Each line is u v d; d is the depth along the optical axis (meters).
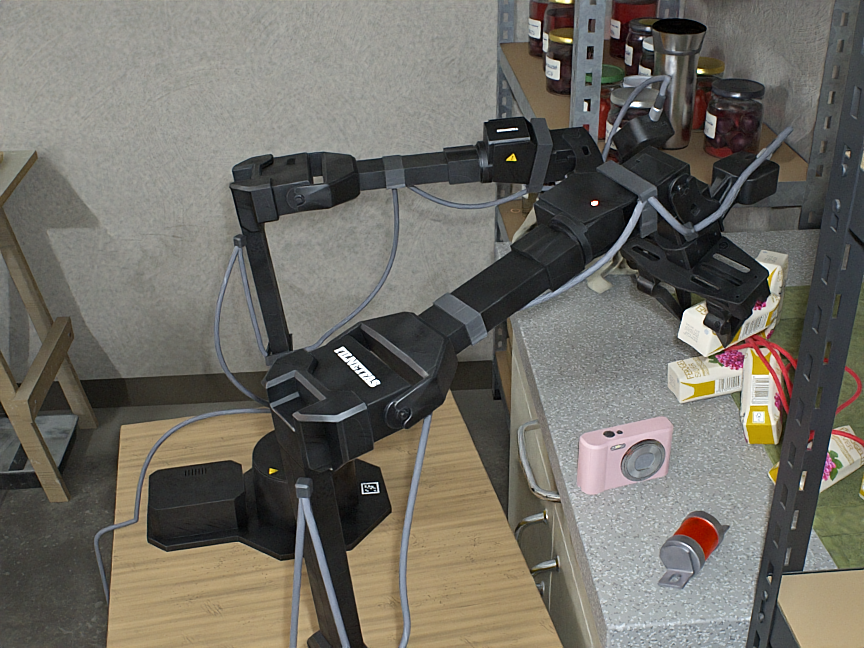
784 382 1.234
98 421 2.727
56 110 2.394
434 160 1.140
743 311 0.901
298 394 0.772
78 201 2.502
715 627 0.912
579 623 1.205
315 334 2.724
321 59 2.384
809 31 1.723
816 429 0.790
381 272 2.653
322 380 0.760
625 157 1.058
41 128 2.411
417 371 0.756
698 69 1.763
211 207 2.535
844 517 1.019
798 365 0.759
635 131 1.028
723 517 1.029
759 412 1.107
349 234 2.596
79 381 2.650
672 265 0.944
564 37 1.955
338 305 2.689
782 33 1.835
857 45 0.643
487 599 1.192
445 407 1.536
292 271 2.633
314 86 2.412
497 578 1.221
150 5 2.298
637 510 1.040
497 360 2.720
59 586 2.193
